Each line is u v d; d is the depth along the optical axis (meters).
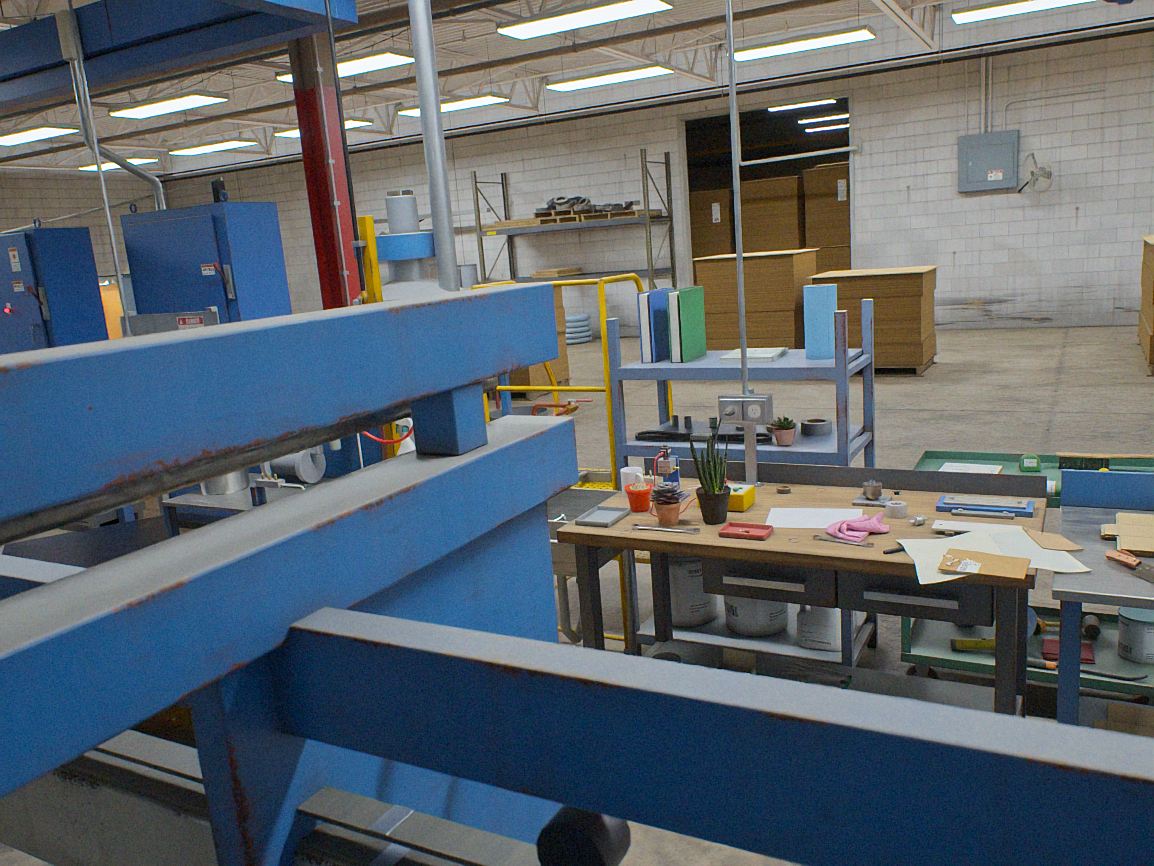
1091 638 3.574
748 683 0.810
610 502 3.347
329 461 4.475
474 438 1.374
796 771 0.760
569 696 0.856
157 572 0.924
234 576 0.954
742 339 3.307
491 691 0.901
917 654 3.479
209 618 0.928
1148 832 0.640
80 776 1.298
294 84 7.907
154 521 3.491
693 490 3.418
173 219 6.015
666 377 3.660
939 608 2.572
